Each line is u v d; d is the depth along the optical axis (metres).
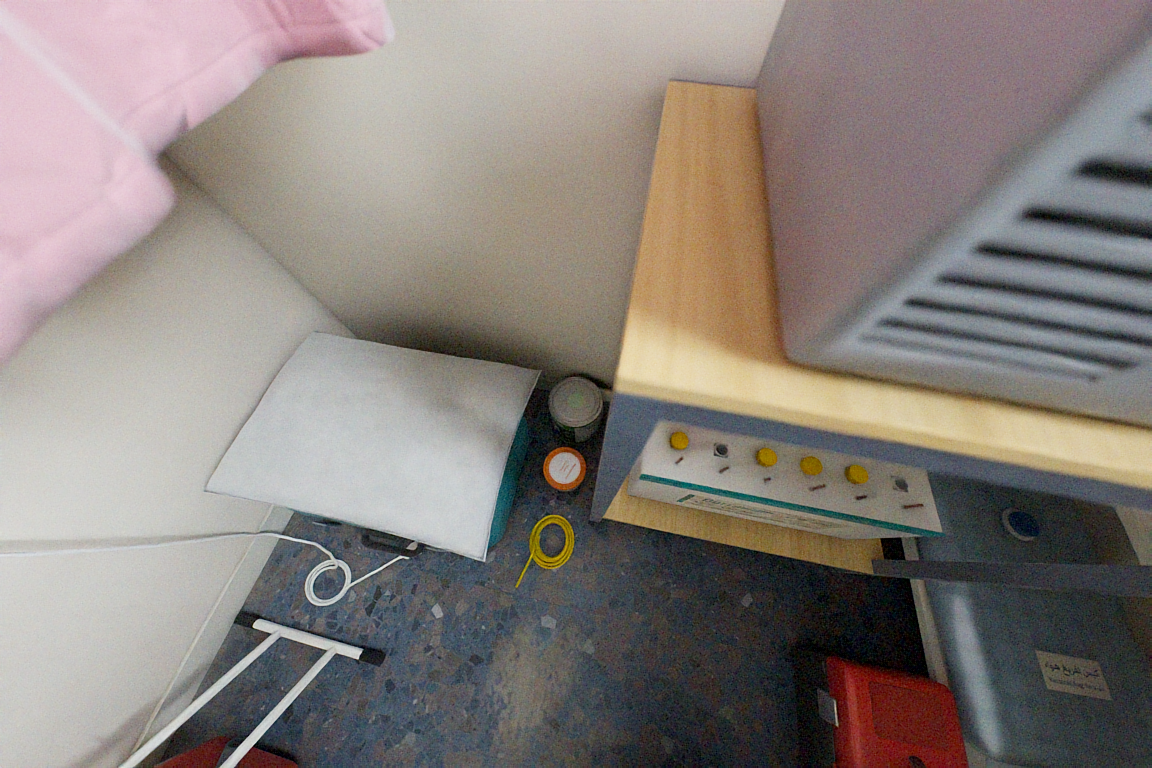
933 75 0.081
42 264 0.091
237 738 0.599
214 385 0.648
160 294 0.545
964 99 0.071
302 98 0.402
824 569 0.807
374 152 0.450
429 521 0.563
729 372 0.144
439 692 0.702
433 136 0.416
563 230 0.507
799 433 0.161
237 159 0.501
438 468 0.586
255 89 0.402
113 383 0.508
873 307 0.100
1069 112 0.055
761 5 0.266
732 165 0.218
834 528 0.614
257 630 0.750
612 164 0.405
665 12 0.281
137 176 0.112
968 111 0.070
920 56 0.086
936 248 0.080
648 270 0.172
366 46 0.182
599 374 0.897
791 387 0.141
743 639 0.746
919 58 0.086
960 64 0.073
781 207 0.162
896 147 0.090
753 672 0.719
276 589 0.788
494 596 0.785
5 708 0.444
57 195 0.093
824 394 0.139
